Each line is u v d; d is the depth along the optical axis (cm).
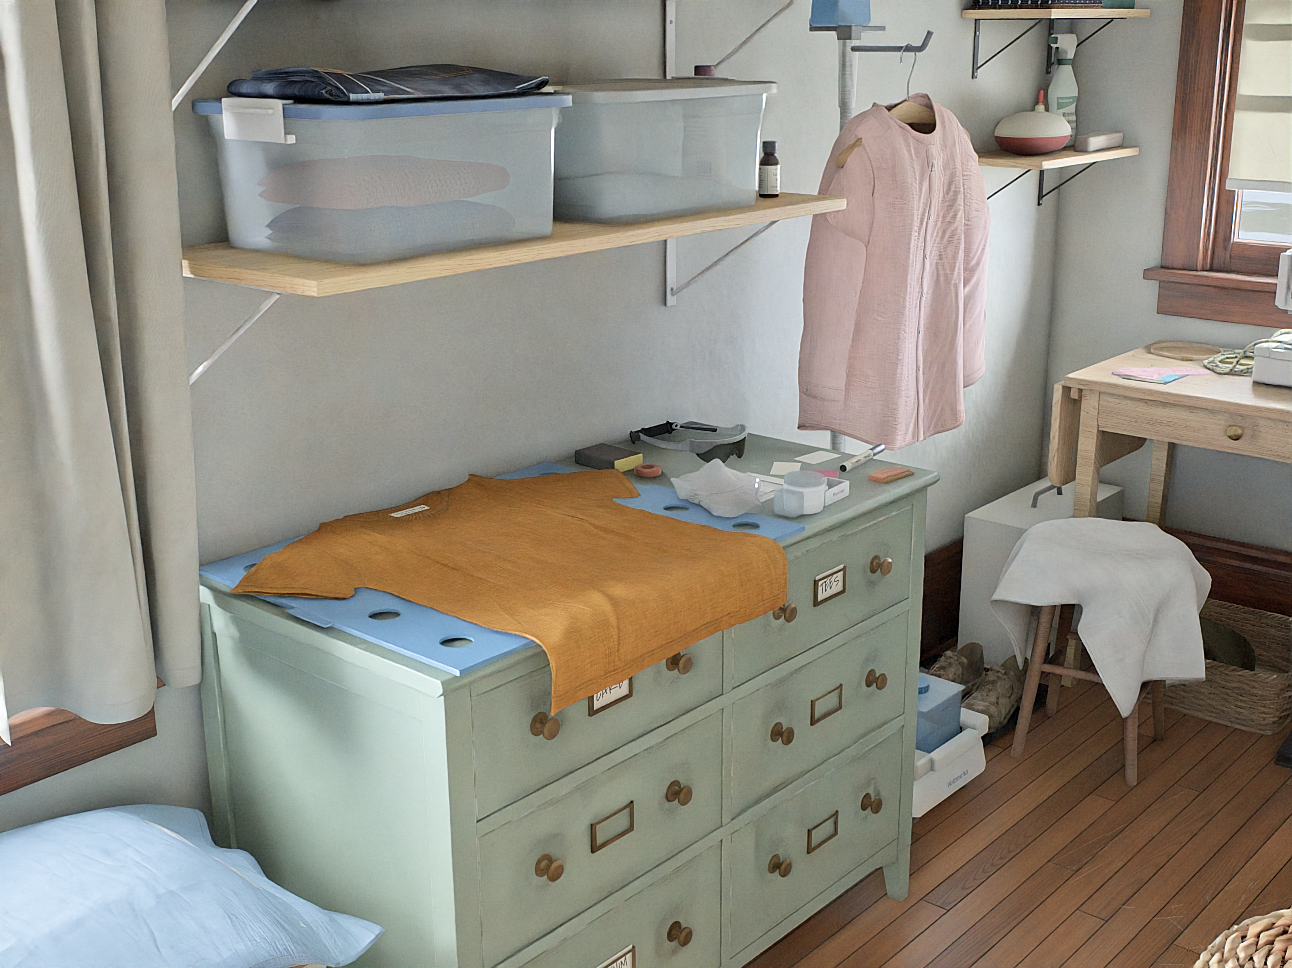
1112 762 325.2
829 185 275.6
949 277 286.9
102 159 169.6
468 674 177.7
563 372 263.3
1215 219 367.9
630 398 278.0
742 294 297.6
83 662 182.1
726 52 280.5
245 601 199.3
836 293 264.3
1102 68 376.0
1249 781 316.7
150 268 179.3
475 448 250.7
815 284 267.7
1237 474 376.2
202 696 214.2
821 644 238.0
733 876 231.3
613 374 273.2
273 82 189.6
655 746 210.3
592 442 272.3
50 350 169.4
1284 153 353.1
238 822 217.1
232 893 178.9
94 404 173.3
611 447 260.9
